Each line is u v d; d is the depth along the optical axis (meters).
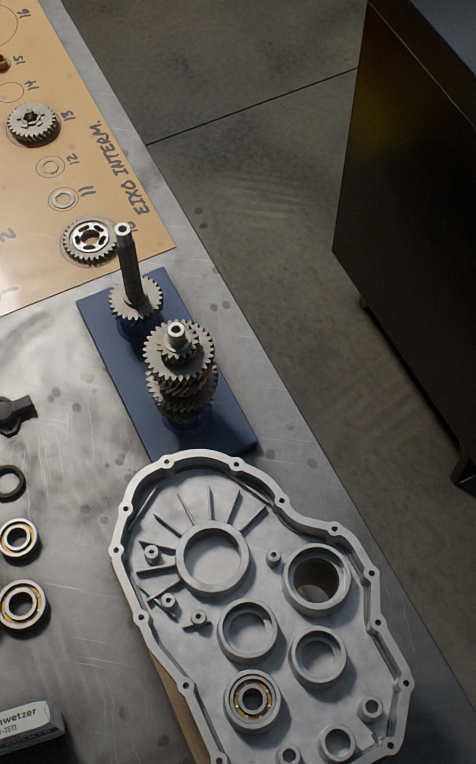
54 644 0.908
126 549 0.802
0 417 1.016
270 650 0.748
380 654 0.757
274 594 0.783
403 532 1.896
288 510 0.801
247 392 1.046
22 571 0.945
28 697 0.884
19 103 1.276
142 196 1.190
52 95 1.283
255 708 0.740
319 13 2.687
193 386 0.894
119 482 0.993
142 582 0.789
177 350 0.867
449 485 1.946
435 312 1.692
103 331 1.071
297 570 0.799
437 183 1.492
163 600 0.769
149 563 0.798
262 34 2.645
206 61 2.593
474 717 0.869
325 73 2.563
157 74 2.570
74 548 0.957
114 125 1.255
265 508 0.820
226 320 1.095
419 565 1.861
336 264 2.237
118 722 0.871
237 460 0.825
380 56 1.499
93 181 1.204
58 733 0.848
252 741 0.725
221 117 2.487
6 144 1.238
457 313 1.611
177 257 1.142
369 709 0.735
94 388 1.051
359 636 0.764
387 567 0.943
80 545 0.959
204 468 0.841
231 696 0.727
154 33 2.653
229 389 1.030
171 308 1.085
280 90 2.533
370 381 2.074
